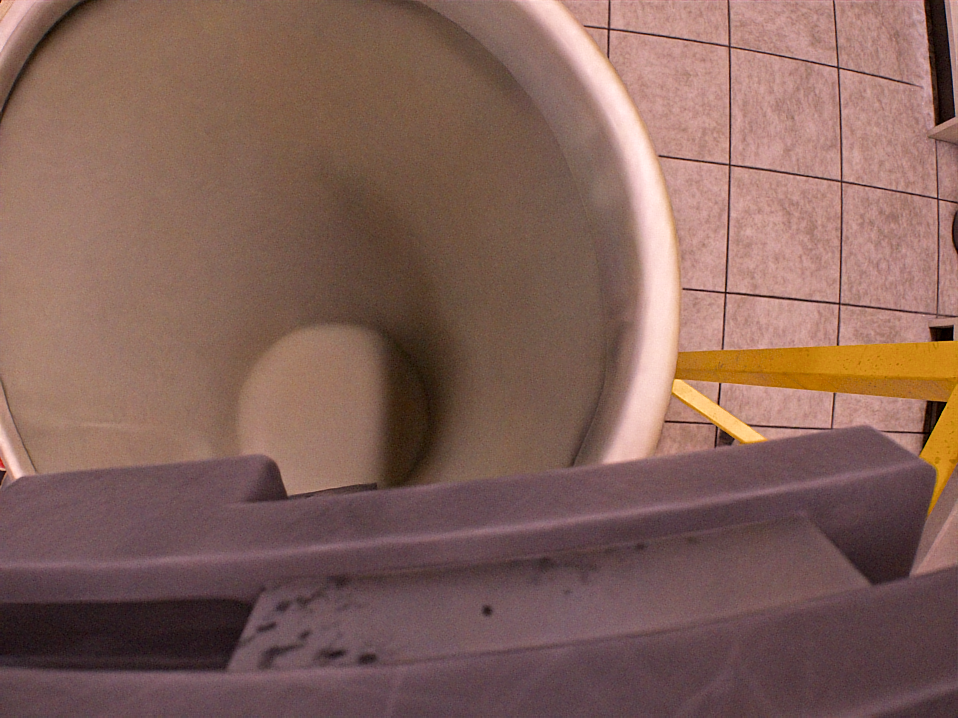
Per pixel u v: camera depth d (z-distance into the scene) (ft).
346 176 0.452
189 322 0.563
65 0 0.282
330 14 0.324
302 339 0.764
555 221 0.300
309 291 0.658
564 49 0.248
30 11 0.276
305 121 0.406
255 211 0.499
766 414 4.062
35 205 0.356
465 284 0.436
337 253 0.572
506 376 0.367
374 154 0.415
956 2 3.704
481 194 0.361
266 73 0.368
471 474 0.367
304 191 0.480
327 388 0.759
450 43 0.304
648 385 0.217
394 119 0.376
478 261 0.401
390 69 0.343
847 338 4.078
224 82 0.371
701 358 2.448
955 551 0.881
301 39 0.343
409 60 0.330
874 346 1.366
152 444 0.508
